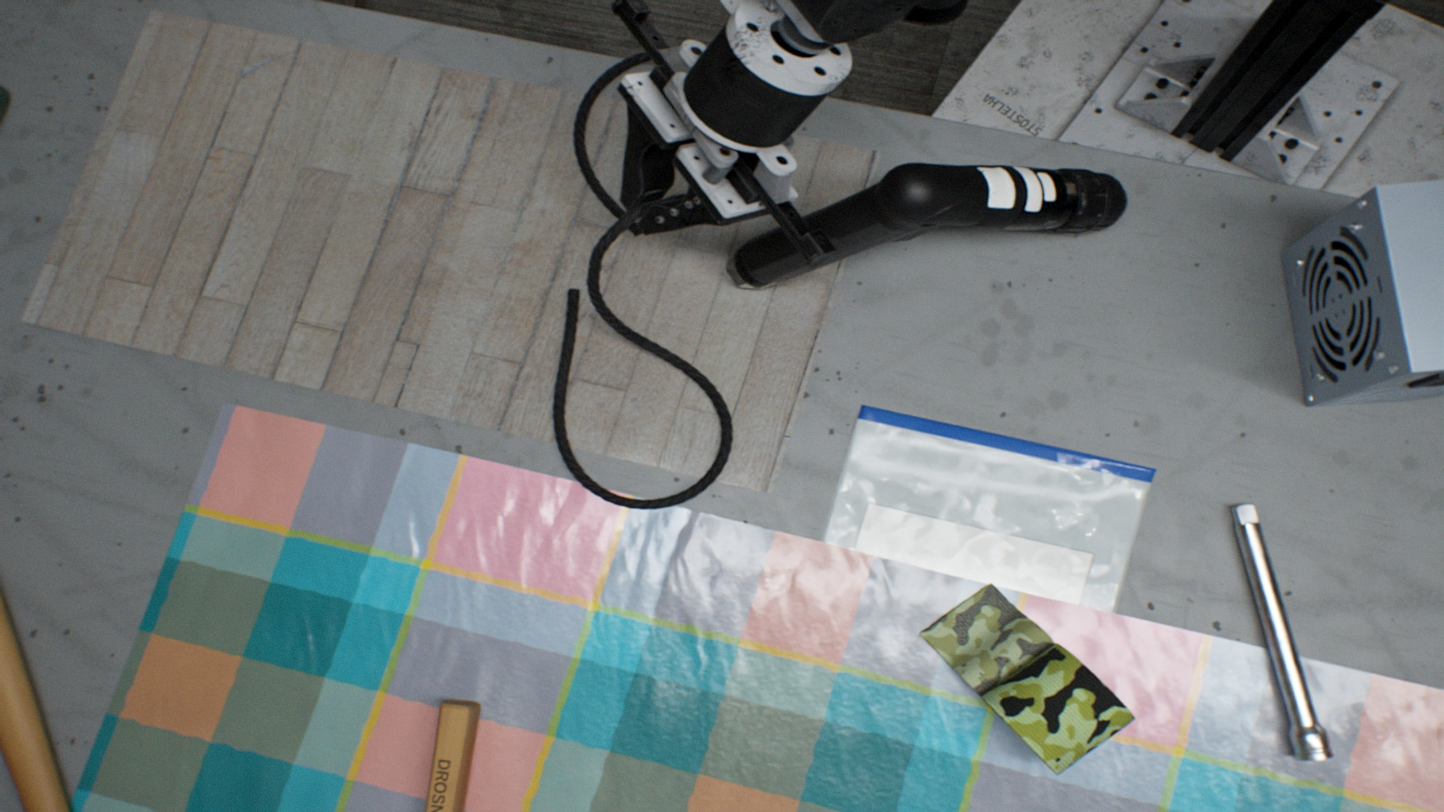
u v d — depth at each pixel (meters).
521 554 0.696
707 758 0.668
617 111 0.738
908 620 0.671
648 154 0.615
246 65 0.763
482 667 0.686
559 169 0.734
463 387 0.715
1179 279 0.693
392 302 0.728
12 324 0.747
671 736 0.671
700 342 0.708
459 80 0.750
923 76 1.673
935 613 0.671
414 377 0.719
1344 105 1.128
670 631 0.682
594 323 0.716
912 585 0.675
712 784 0.665
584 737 0.675
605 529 0.695
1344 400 0.651
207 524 0.714
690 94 0.551
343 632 0.697
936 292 0.704
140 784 0.691
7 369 0.742
